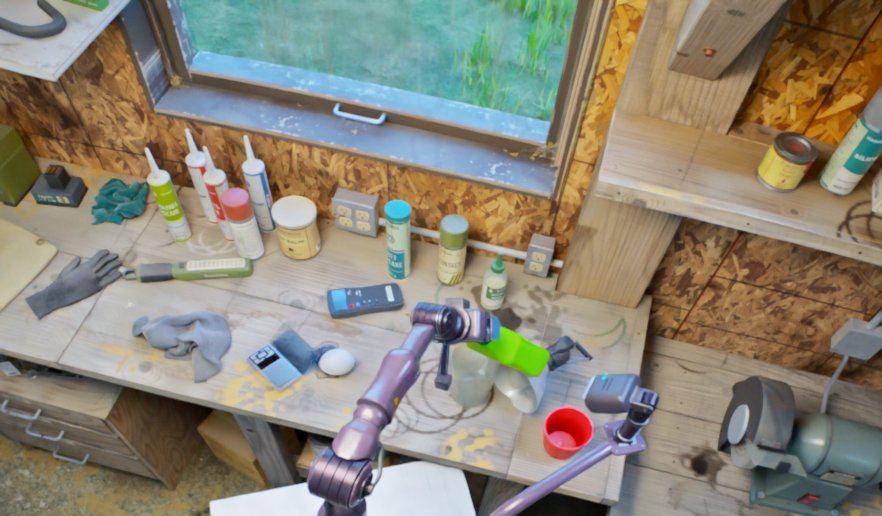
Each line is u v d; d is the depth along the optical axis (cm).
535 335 167.4
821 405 178.3
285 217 161.2
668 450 174.4
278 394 153.6
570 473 109.2
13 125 173.8
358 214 168.5
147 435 208.3
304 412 152.0
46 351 153.7
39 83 158.2
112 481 237.3
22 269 160.2
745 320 177.6
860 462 147.1
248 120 156.1
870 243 113.3
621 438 111.5
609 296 172.4
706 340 188.9
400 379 92.4
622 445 112.1
